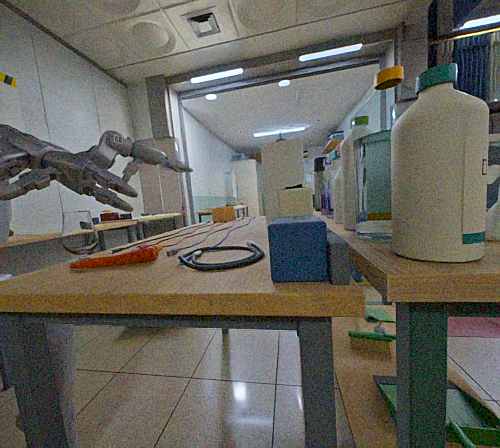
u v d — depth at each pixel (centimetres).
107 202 50.1
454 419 63.6
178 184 322.7
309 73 293.8
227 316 30.9
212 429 89.3
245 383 110.4
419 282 22.3
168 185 325.8
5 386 120.6
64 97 224.8
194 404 101.2
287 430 86.4
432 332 26.4
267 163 54.7
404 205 26.5
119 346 149.7
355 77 322.3
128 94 320.2
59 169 43.5
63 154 43.2
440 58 248.1
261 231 75.3
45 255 198.2
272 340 142.0
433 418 27.7
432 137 23.4
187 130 382.1
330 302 24.2
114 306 29.6
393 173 27.9
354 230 49.3
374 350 94.1
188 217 341.9
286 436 84.2
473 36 239.0
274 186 55.1
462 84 245.5
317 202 111.4
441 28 228.9
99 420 97.4
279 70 293.1
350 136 47.7
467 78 247.0
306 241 26.8
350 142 47.1
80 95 242.9
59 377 59.5
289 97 368.3
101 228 182.3
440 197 23.7
